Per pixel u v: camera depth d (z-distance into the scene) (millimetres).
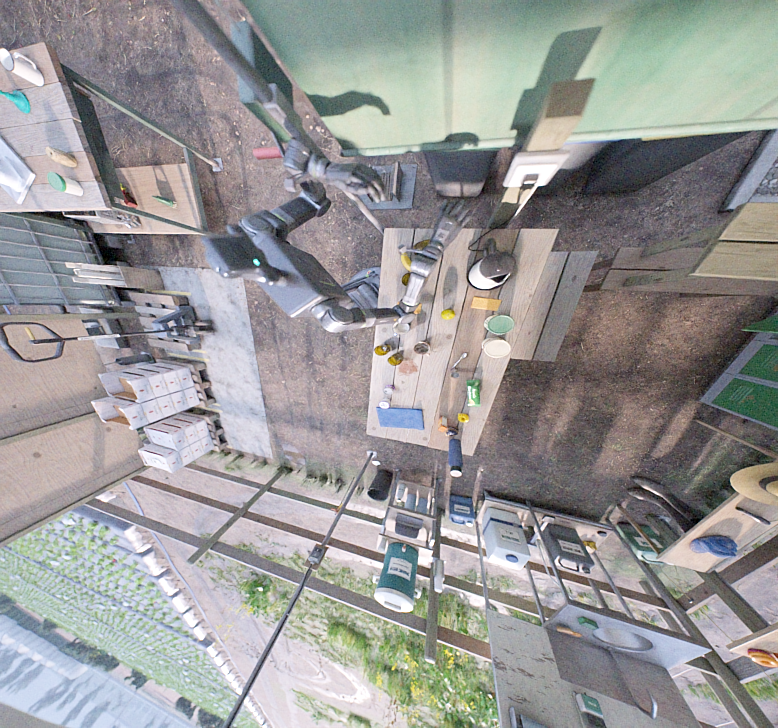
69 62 1679
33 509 2047
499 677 1384
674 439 1694
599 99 478
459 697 4166
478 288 950
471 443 1297
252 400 2691
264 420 2785
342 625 4871
